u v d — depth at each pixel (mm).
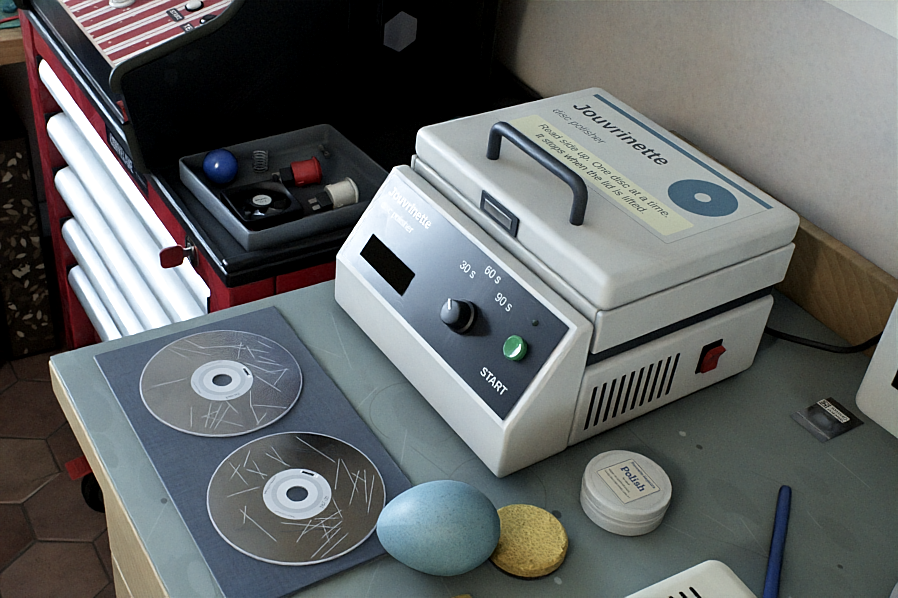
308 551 697
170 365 827
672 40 1072
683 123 1088
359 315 875
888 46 870
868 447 834
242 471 747
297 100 1106
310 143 1128
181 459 753
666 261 734
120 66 990
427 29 1145
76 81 1223
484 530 668
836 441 836
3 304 2073
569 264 734
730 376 887
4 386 2107
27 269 2056
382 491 744
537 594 693
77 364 827
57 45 1262
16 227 1996
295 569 687
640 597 613
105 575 1778
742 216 787
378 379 844
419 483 761
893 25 858
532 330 739
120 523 742
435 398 805
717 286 783
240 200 1031
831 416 847
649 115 1127
